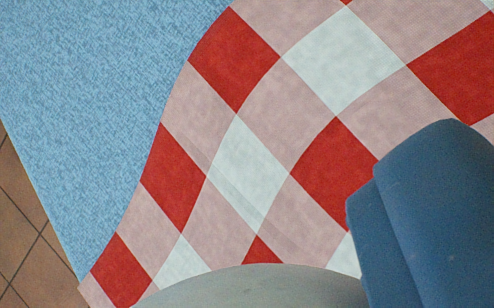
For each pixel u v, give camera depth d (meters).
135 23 0.276
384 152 0.234
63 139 0.312
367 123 0.234
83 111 0.301
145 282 0.305
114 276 0.314
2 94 0.325
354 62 0.231
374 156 0.236
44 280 1.706
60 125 0.311
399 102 0.227
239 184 0.267
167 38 0.269
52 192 0.324
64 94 0.305
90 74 0.294
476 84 0.213
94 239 0.317
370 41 0.227
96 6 0.284
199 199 0.278
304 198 0.254
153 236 0.296
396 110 0.228
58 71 0.303
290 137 0.250
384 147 0.233
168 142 0.280
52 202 0.326
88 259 0.322
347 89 0.235
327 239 0.253
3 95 0.325
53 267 1.678
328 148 0.244
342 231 0.249
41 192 0.328
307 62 0.240
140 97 0.283
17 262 1.744
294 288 0.056
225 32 0.254
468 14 0.209
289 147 0.252
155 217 0.293
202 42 0.260
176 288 0.060
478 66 0.211
